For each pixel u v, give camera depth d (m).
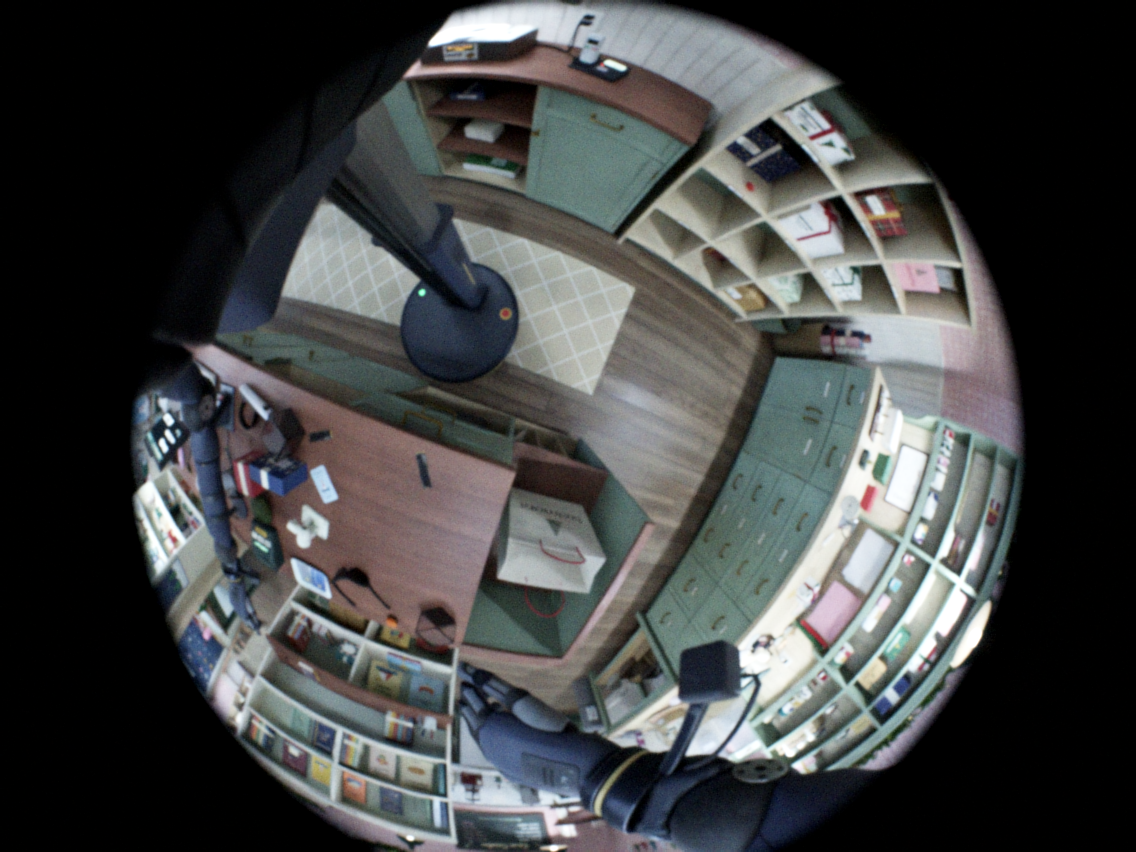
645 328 1.434
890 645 0.471
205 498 0.144
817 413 1.168
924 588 0.416
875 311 0.574
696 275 1.278
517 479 0.897
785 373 1.455
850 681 0.575
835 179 0.240
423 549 0.561
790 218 0.534
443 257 0.467
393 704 0.848
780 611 1.098
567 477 0.931
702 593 1.557
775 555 1.185
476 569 0.602
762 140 0.346
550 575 0.740
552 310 1.311
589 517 0.991
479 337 1.045
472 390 1.346
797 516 1.141
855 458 0.887
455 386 1.321
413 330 0.971
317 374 0.633
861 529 1.067
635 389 1.522
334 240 0.871
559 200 0.997
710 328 1.507
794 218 0.521
